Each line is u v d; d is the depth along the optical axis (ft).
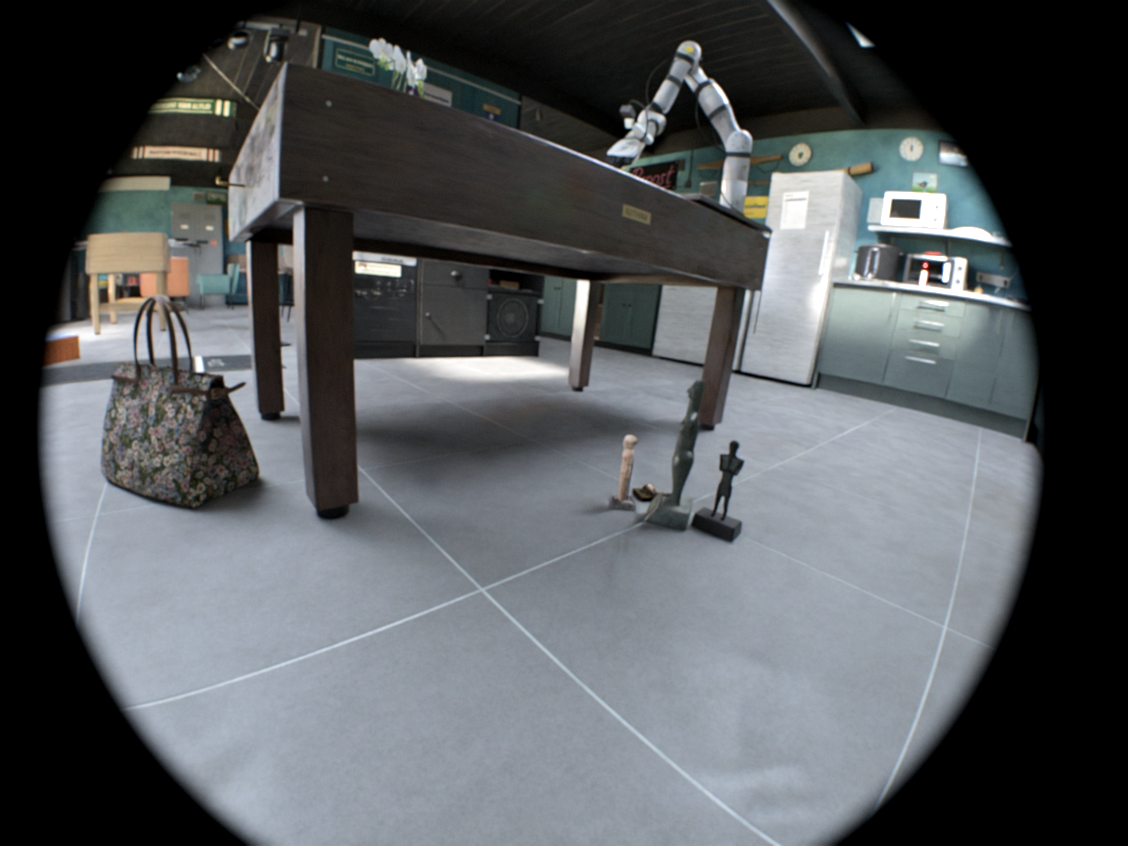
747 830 1.228
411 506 3.247
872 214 11.191
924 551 3.137
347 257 2.536
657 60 10.575
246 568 2.320
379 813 1.221
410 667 1.826
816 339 11.183
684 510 3.261
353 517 3.008
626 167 17.432
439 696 1.699
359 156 2.284
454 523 3.063
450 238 4.786
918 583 2.695
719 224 4.679
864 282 10.086
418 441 4.669
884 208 10.042
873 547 3.174
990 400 8.373
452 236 4.606
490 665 1.886
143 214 22.959
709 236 4.611
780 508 3.783
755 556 2.965
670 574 2.688
